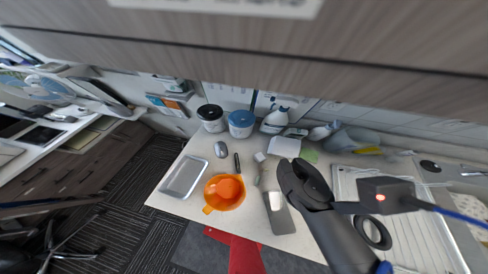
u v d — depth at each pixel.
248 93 0.468
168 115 0.962
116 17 0.079
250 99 0.498
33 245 0.989
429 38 0.054
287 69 0.085
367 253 0.147
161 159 1.422
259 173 0.493
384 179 0.131
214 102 0.586
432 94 0.077
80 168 0.964
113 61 0.123
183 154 0.542
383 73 0.072
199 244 0.990
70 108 0.967
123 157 1.273
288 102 0.377
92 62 0.134
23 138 0.787
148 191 1.223
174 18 0.071
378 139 0.542
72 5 0.079
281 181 0.271
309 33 0.062
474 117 0.084
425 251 0.357
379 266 0.135
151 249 0.975
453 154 0.509
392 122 0.448
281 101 0.378
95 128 1.098
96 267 0.917
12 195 0.708
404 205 0.119
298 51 0.071
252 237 0.378
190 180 0.476
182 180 0.476
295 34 0.064
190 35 0.078
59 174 0.863
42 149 0.754
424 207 0.104
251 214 0.413
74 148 0.980
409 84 0.075
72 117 0.870
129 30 0.086
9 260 0.605
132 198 1.186
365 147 0.530
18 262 0.610
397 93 0.082
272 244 0.369
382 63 0.067
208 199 0.339
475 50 0.054
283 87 0.101
